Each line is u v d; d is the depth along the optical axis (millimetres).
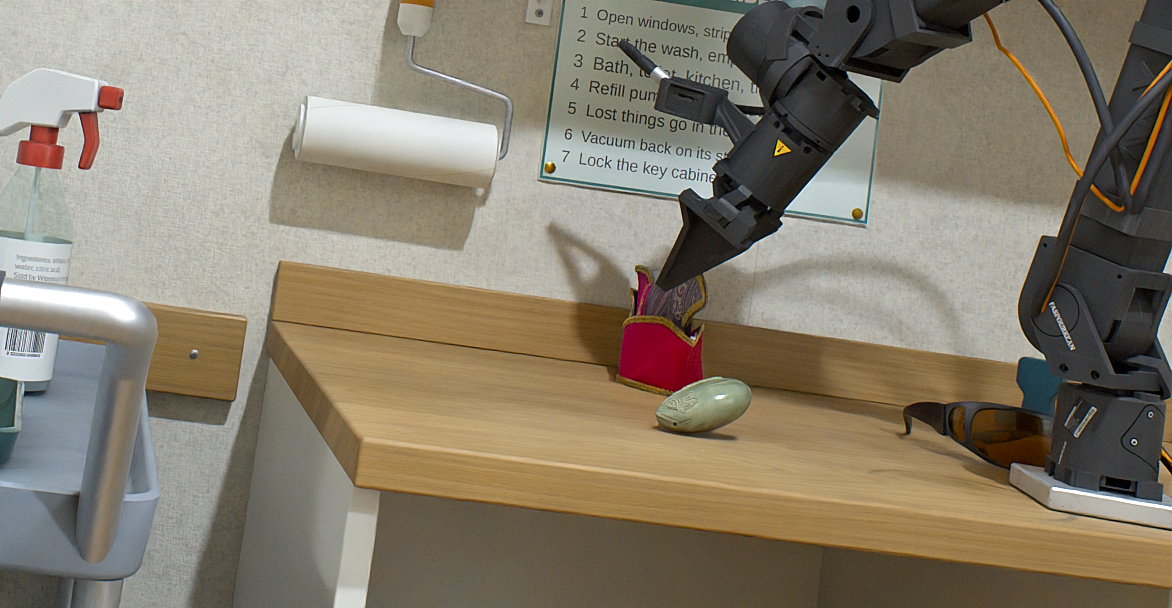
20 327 723
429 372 1204
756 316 1447
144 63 1392
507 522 1390
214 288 1390
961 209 1475
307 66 1409
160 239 1387
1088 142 1492
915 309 1465
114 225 1383
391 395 1065
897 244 1466
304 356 1189
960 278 1471
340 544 930
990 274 1475
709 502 921
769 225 1306
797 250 1454
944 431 1166
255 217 1397
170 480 1378
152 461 923
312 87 1409
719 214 1193
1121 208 1015
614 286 1432
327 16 1413
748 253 1449
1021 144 1485
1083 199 1005
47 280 1204
